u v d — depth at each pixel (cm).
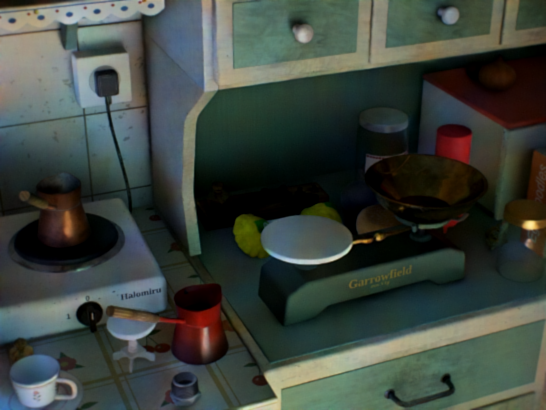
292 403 131.3
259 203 160.2
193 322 123.0
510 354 144.9
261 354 127.9
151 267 133.8
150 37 148.7
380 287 137.7
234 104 162.9
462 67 178.5
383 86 173.4
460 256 141.9
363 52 131.9
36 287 129.1
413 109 178.4
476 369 143.3
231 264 148.2
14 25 122.0
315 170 175.8
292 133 170.2
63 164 155.9
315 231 135.0
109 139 157.1
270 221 160.7
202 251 151.8
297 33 123.2
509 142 153.8
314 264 135.0
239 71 125.6
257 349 128.9
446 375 140.8
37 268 132.8
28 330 126.9
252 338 131.1
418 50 135.3
